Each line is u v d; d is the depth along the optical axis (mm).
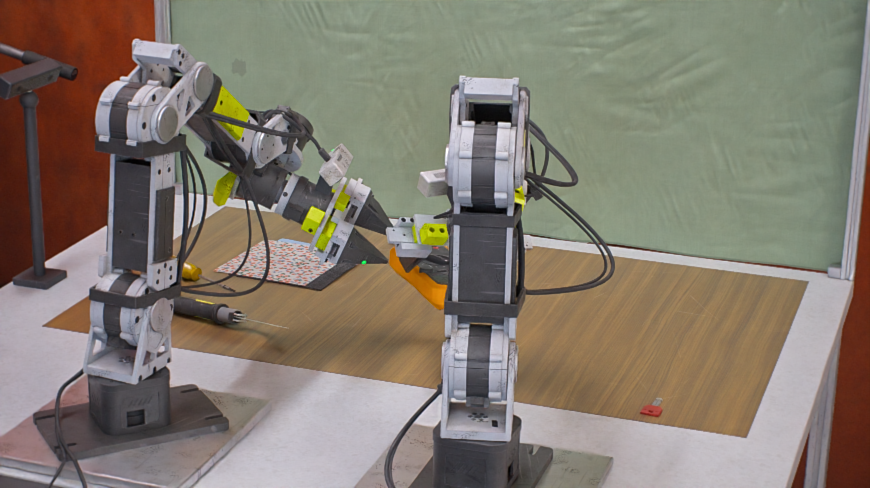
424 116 2784
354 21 2769
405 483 1911
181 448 1985
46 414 2043
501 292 1835
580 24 2642
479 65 2719
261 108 2883
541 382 2216
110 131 1930
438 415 2118
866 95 2510
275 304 2465
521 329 2389
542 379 2225
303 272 2582
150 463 1947
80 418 2034
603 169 2709
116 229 1988
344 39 2785
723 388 2206
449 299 1845
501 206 1808
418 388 2195
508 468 1920
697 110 2624
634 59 2637
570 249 2718
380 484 1908
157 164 1952
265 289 2523
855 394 3095
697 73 2606
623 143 2687
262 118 2157
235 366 2252
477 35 2704
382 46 2767
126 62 3393
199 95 1992
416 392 2183
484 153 1757
